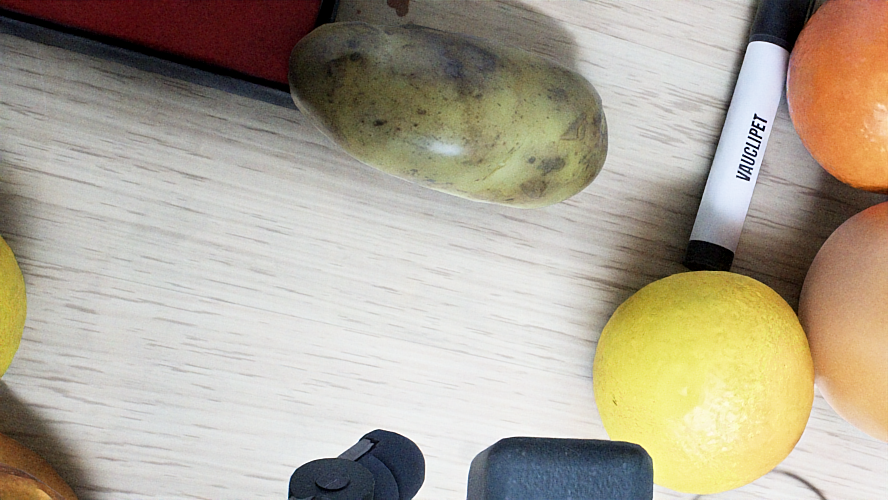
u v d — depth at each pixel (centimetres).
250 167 45.4
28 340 42.3
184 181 44.6
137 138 44.2
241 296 44.8
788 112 52.9
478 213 48.0
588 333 48.9
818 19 48.7
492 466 14.6
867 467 52.2
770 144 52.5
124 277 43.6
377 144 41.9
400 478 27.5
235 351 44.5
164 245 44.1
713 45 52.1
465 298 47.5
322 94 41.6
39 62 43.5
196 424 43.8
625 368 43.7
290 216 45.7
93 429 42.7
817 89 47.8
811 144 49.3
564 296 48.7
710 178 50.3
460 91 42.5
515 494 14.5
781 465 50.9
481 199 44.6
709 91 51.8
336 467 26.8
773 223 52.1
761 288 45.5
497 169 43.7
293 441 44.8
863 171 48.5
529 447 14.6
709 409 42.8
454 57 43.2
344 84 41.6
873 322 45.7
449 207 47.7
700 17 52.1
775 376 43.5
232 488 43.9
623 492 14.8
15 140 42.9
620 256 49.7
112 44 44.0
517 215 48.5
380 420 45.9
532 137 43.8
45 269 42.8
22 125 43.1
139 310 43.6
